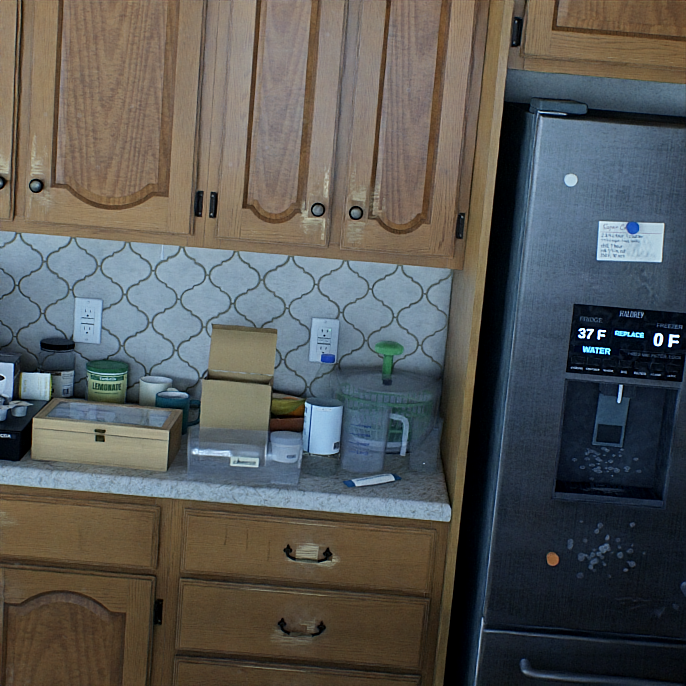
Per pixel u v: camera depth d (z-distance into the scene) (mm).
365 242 3360
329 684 3249
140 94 3304
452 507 3140
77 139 3326
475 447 3482
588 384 3016
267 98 3302
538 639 3014
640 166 2820
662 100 3607
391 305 3710
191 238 3385
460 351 3276
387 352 3508
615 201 2834
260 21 3273
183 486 3149
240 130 3314
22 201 3374
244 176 3335
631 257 2855
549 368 2901
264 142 3321
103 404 3368
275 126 3314
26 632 3238
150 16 3270
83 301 3714
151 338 3737
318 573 3198
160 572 3225
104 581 3209
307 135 3321
